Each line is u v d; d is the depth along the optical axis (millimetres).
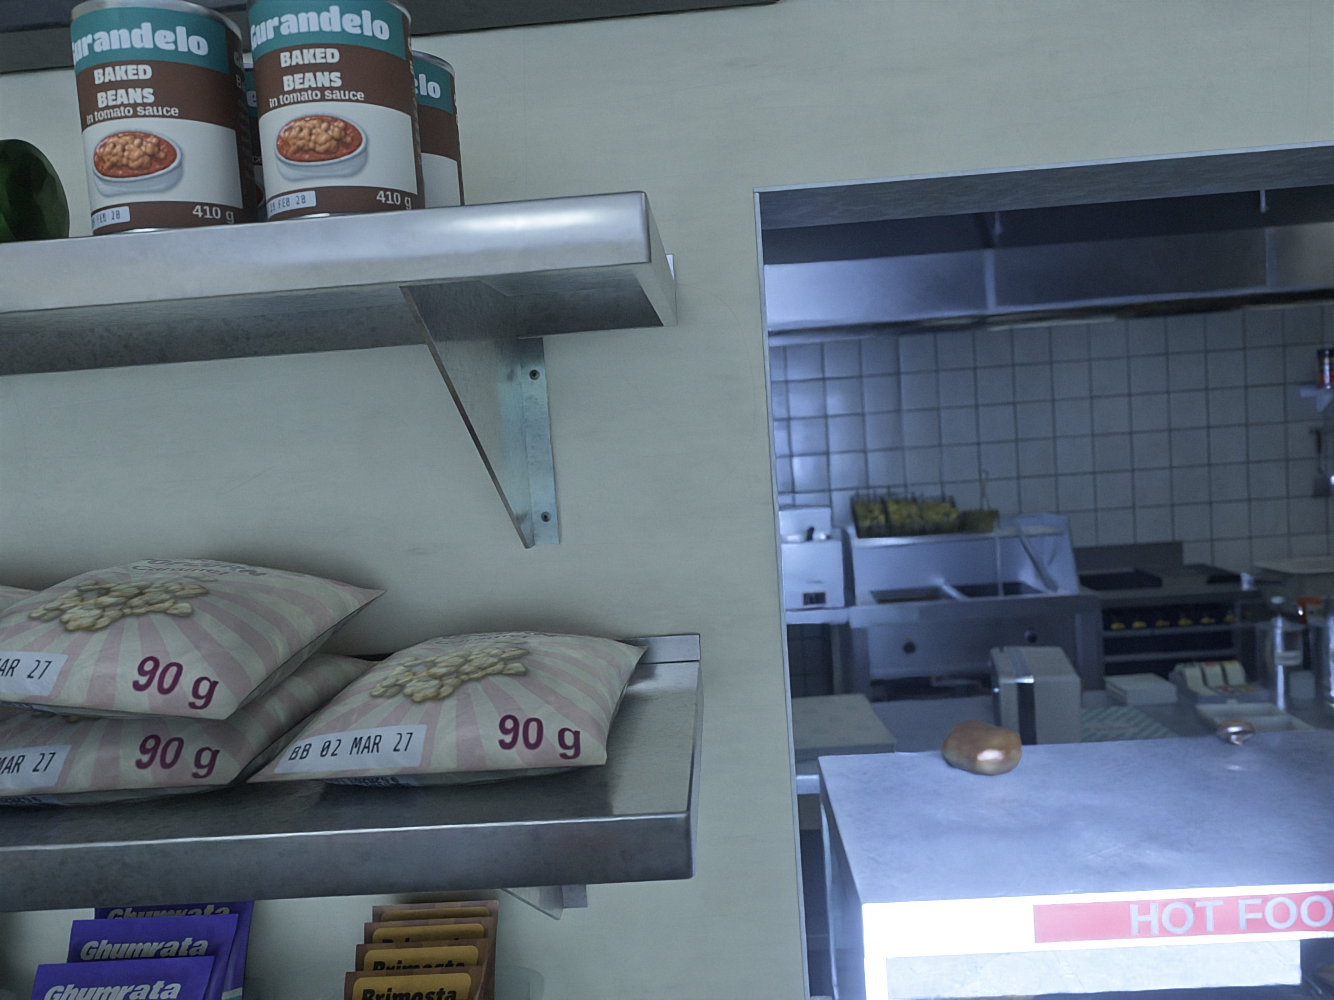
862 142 742
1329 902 1012
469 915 757
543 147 752
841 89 740
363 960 724
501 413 678
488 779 515
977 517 5256
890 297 4470
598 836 471
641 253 450
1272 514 5493
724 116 745
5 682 509
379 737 513
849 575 5344
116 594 565
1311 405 5442
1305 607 4950
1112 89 731
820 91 740
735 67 742
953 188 779
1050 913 1026
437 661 570
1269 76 725
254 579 622
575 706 531
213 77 491
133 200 476
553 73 748
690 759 541
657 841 470
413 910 761
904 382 5530
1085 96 732
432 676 552
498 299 693
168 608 553
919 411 5538
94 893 484
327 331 760
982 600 4959
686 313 756
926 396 5530
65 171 770
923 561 5557
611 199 449
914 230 4543
